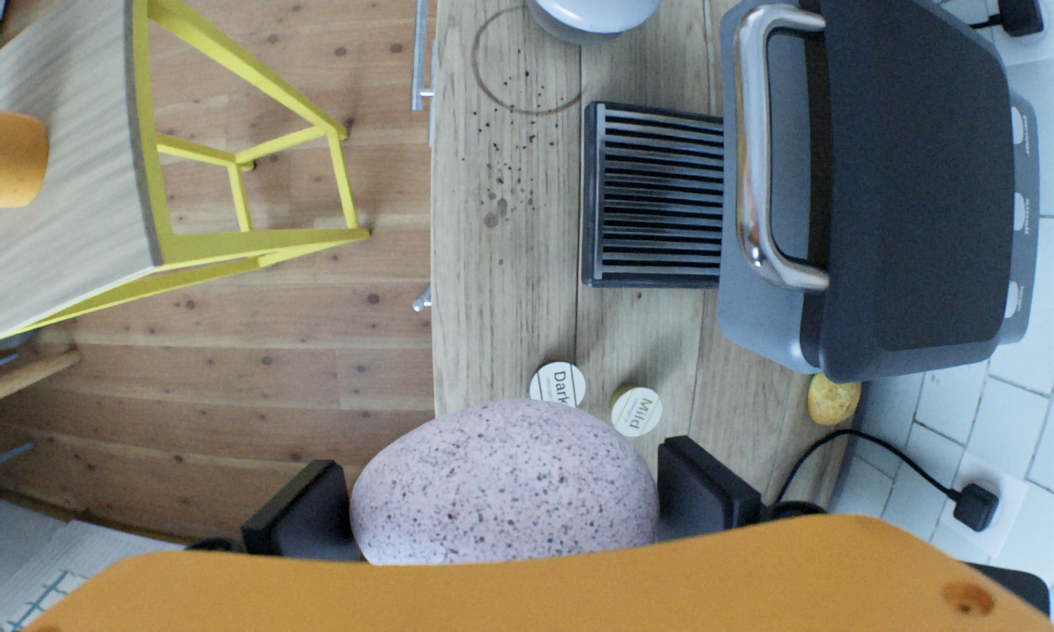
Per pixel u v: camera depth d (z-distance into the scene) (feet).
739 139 0.338
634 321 1.244
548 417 0.321
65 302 0.933
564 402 1.164
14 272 0.881
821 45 0.328
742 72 0.321
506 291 1.188
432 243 1.144
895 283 0.345
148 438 3.961
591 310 1.224
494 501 0.267
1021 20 0.536
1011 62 0.653
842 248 0.344
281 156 3.637
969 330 0.376
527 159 1.128
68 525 3.449
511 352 1.221
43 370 3.056
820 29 0.313
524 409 0.328
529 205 1.152
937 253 0.347
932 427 1.077
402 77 3.633
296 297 3.900
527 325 1.212
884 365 0.369
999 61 0.319
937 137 0.323
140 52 0.906
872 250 0.337
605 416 1.291
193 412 3.975
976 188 0.341
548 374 1.144
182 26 1.164
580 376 1.155
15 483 3.794
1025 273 0.464
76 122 0.839
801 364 0.426
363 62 3.560
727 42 0.481
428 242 3.949
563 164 1.141
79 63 0.801
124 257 0.942
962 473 0.921
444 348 1.199
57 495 3.923
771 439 1.390
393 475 0.304
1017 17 0.545
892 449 1.228
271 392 4.037
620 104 0.982
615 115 0.970
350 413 4.167
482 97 1.084
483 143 1.108
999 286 0.374
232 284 3.798
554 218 1.165
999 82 0.322
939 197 0.335
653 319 1.250
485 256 1.165
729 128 0.508
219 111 3.462
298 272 3.859
